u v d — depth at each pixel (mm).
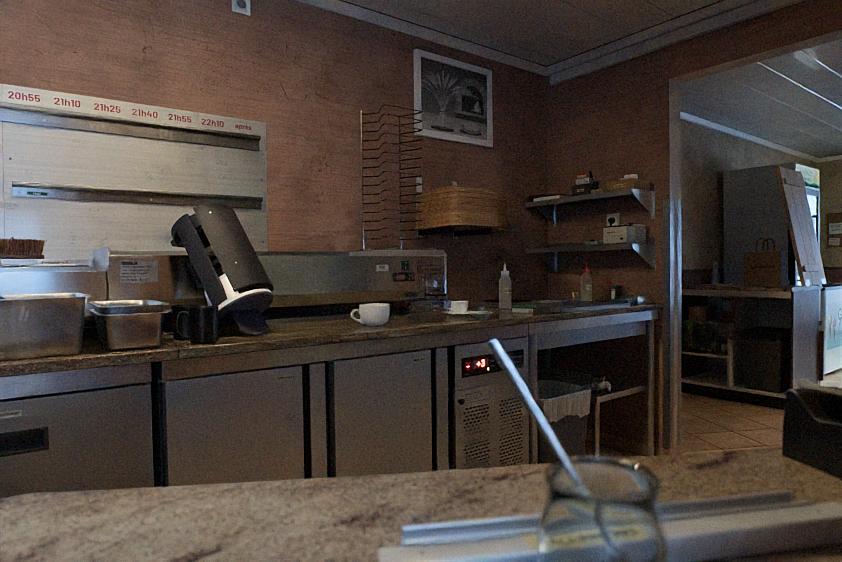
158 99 2190
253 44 2422
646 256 2991
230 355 1590
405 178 2931
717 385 4376
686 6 2732
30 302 1304
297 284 2137
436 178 3059
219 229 1758
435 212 2769
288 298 2131
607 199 3262
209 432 1552
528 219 3518
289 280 2117
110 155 2088
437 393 2055
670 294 2964
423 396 2015
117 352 1417
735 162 5315
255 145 2423
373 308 1987
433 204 2775
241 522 407
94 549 367
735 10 2616
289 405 1698
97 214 2065
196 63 2276
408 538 360
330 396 1816
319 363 1760
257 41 2432
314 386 1749
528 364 2402
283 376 1684
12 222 1905
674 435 3015
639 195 2943
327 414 1840
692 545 341
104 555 359
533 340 2388
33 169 1940
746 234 4899
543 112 3595
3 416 1263
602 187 3287
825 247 6628
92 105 2049
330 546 370
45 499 449
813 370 4194
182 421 1508
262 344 1618
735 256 4980
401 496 452
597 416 2765
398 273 2419
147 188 2169
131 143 2132
